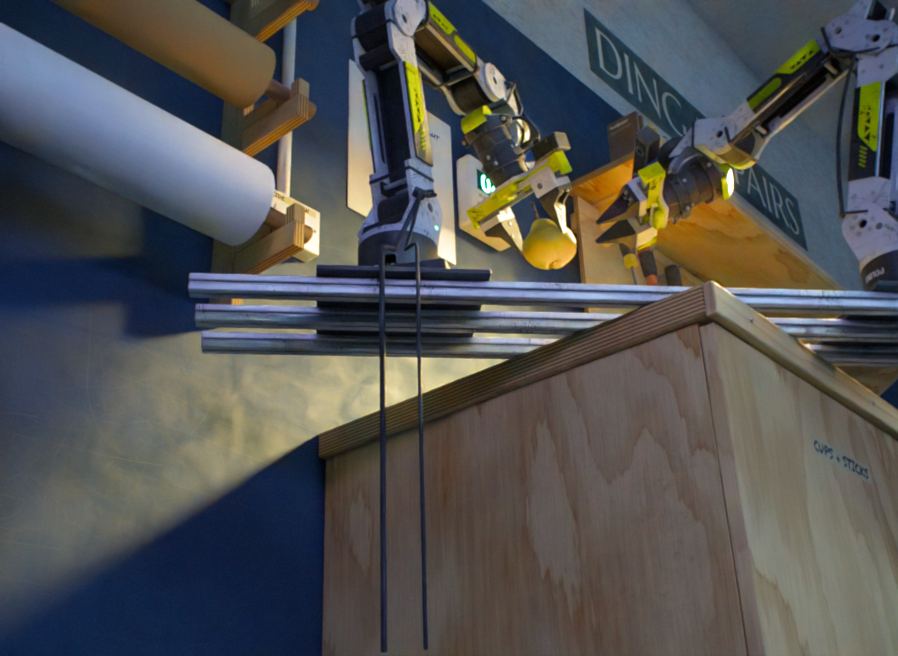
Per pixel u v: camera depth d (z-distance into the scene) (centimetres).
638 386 116.5
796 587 107.5
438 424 135.5
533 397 126.2
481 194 195.6
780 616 102.6
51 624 111.4
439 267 115.0
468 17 220.2
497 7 231.4
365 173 176.6
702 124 159.2
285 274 154.8
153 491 126.1
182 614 123.8
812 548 113.6
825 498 120.8
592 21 267.4
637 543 110.5
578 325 122.8
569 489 118.5
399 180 129.9
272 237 136.2
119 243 133.8
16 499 112.9
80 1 122.4
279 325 119.8
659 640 105.4
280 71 168.5
